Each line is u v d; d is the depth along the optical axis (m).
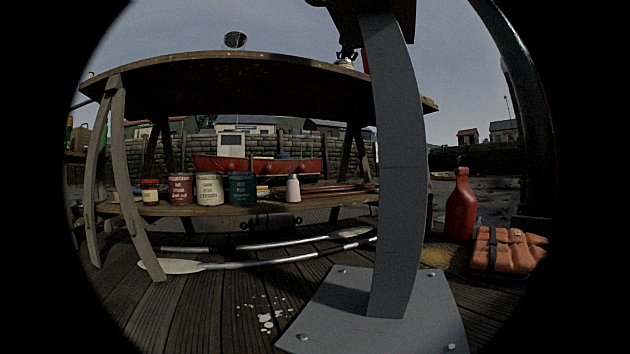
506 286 0.202
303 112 1.075
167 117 0.823
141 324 0.155
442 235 0.776
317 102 0.909
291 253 0.773
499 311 0.140
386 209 0.318
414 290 0.390
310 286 0.513
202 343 0.200
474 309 0.211
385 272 0.314
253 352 0.217
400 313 0.291
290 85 0.697
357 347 0.227
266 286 0.498
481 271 0.318
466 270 0.401
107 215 0.371
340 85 0.702
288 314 0.366
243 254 0.732
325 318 0.337
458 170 0.640
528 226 0.554
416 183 0.294
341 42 0.849
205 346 0.195
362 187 0.906
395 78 0.301
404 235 0.302
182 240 0.798
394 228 0.311
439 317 0.243
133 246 0.537
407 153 0.300
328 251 0.737
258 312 0.363
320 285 0.513
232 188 0.584
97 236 0.428
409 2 0.236
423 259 0.582
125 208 0.333
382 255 0.319
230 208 0.536
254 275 0.561
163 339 0.154
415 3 0.233
